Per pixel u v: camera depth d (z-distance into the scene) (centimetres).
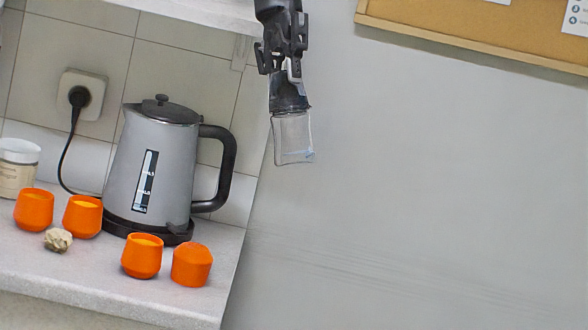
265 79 312.4
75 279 276.9
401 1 306.5
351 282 323.0
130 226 299.7
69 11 311.0
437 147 315.1
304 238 321.2
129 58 312.7
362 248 321.1
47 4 310.9
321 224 320.3
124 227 298.8
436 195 317.6
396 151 315.8
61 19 311.5
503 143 314.3
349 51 311.3
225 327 326.8
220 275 293.4
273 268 323.1
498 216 318.0
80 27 311.7
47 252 285.4
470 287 322.0
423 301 323.2
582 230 317.8
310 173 317.8
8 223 294.3
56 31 312.1
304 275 323.1
